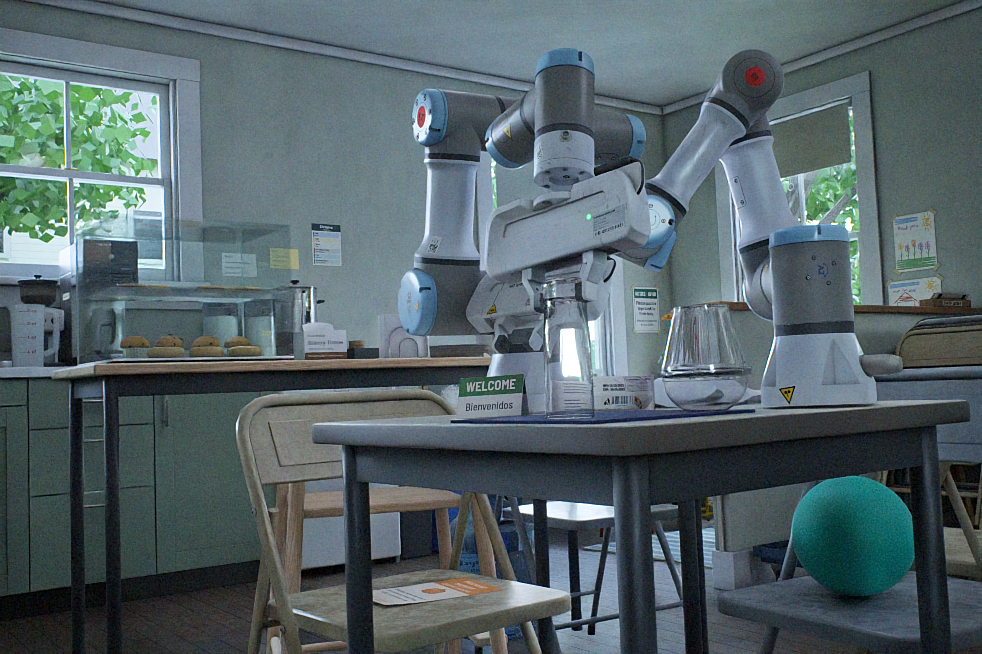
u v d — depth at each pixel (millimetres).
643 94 6184
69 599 3726
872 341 4187
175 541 3900
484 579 1754
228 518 4030
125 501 3794
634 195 951
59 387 3687
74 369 2439
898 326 4306
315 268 4967
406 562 4469
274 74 4917
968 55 4837
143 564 3815
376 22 4804
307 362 2602
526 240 1033
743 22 5006
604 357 6093
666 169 1200
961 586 1549
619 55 5430
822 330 1124
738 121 1187
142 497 3831
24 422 3610
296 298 4576
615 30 5043
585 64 1044
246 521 4073
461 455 1097
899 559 1444
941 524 1189
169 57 4595
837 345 1119
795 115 5683
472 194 1319
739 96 1184
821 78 5515
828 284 1126
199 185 4632
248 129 4815
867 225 5255
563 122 1019
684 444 877
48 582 3617
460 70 5542
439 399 1916
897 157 5139
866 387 1113
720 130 1191
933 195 4978
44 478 3635
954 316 4115
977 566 1713
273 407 1701
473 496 2055
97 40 4431
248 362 2509
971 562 1742
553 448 912
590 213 973
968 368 1595
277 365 2553
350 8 4617
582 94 1032
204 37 4721
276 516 1598
